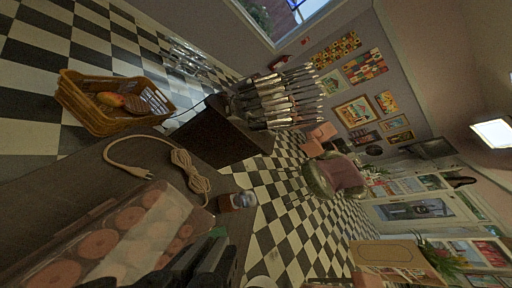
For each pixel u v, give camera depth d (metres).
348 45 2.889
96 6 1.556
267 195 1.863
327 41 2.935
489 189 3.887
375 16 2.591
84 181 0.269
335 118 3.928
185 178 0.406
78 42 1.209
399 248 2.375
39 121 0.814
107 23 1.536
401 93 3.267
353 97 3.509
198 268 0.067
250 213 0.501
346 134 4.169
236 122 0.744
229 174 1.600
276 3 4.297
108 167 0.303
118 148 0.334
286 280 1.384
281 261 1.462
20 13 1.029
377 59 2.942
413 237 4.265
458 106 3.220
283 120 0.695
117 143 0.337
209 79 2.316
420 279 2.539
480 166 3.072
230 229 0.419
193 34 2.286
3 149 0.685
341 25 2.733
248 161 1.967
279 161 2.610
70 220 0.235
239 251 0.403
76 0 1.418
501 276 3.597
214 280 0.059
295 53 3.101
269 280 1.243
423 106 3.328
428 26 2.547
